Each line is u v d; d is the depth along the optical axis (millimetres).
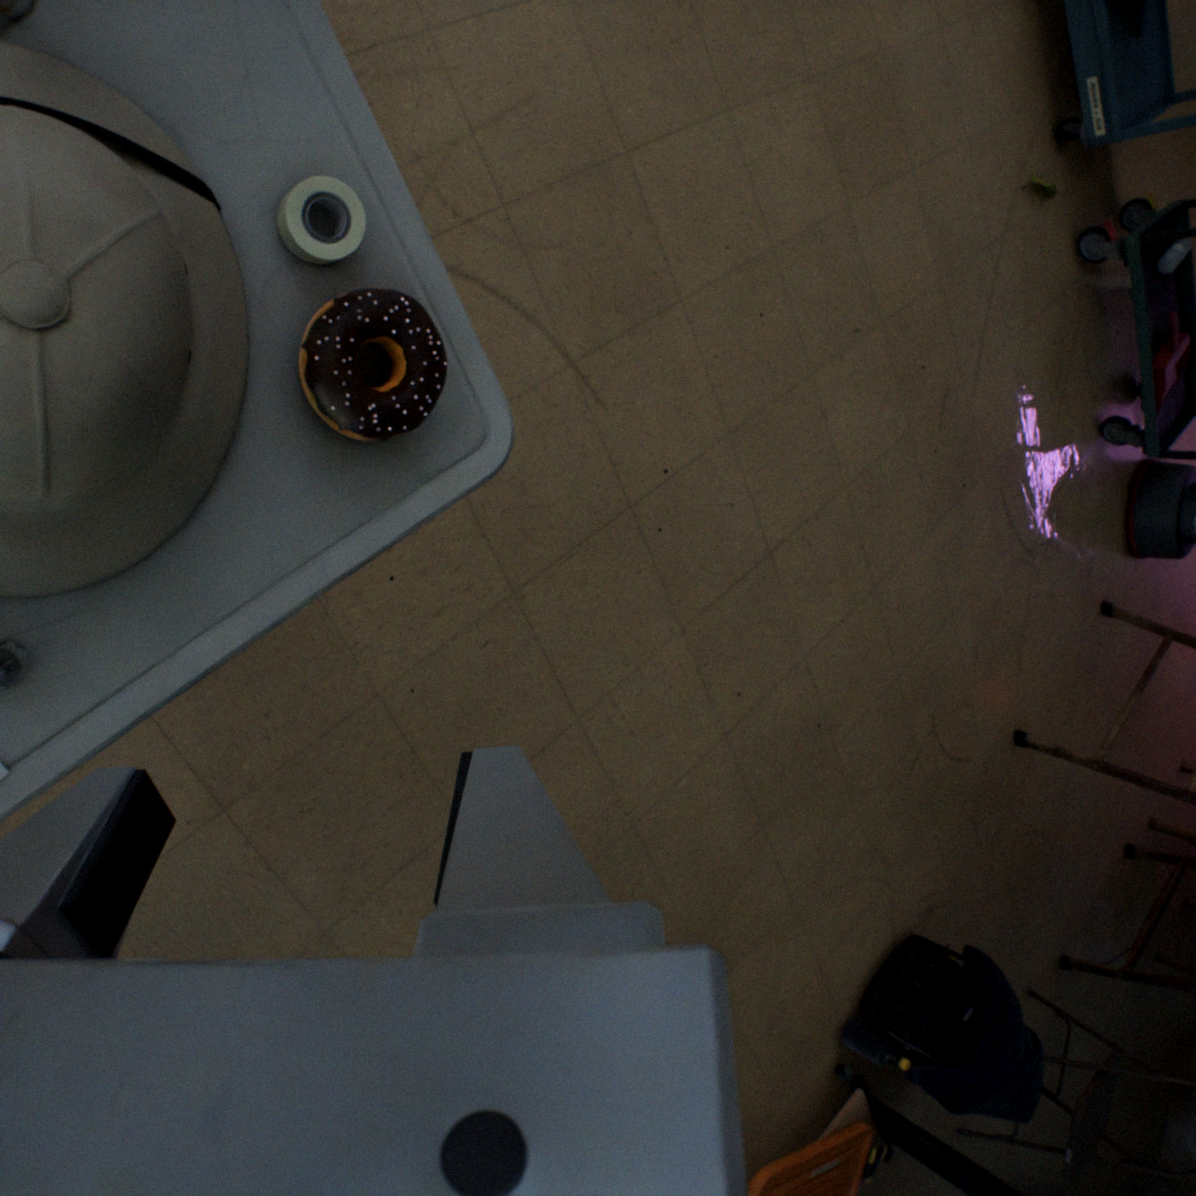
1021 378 2629
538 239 1512
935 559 2444
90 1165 59
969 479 2504
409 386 585
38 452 386
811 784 2228
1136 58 2475
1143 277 2627
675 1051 63
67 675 511
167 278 412
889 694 2393
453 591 1511
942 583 2486
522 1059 64
